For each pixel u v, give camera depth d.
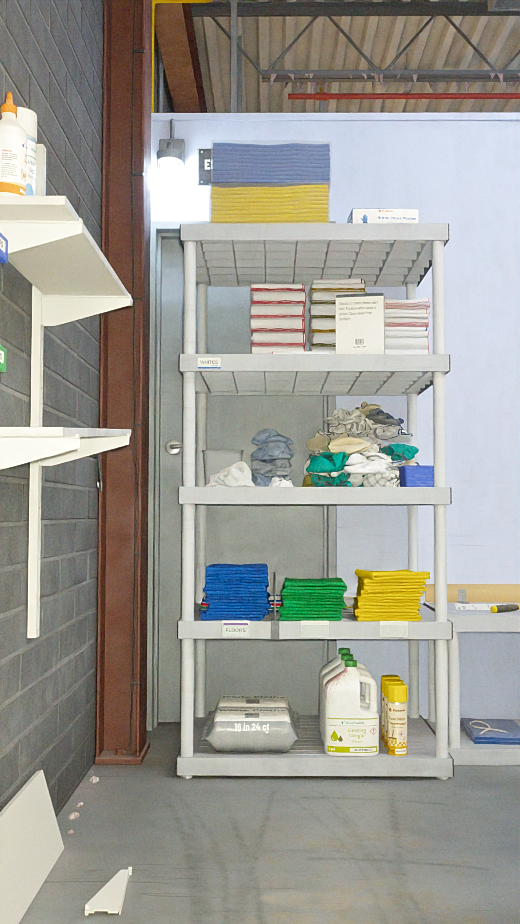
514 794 2.821
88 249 1.901
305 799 2.768
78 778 2.890
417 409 3.695
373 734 2.999
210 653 3.748
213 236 3.058
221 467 3.454
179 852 2.337
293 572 3.762
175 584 3.763
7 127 1.670
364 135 3.753
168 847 2.371
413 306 3.364
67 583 2.725
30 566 2.273
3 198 1.624
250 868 2.233
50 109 2.517
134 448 3.307
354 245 3.220
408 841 2.418
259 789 2.866
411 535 3.595
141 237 3.253
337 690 3.005
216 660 3.746
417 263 3.424
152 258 3.723
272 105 6.261
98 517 3.217
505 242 3.726
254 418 3.795
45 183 2.352
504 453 3.683
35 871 2.105
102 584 3.223
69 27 2.741
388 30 5.281
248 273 3.532
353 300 3.191
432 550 3.666
